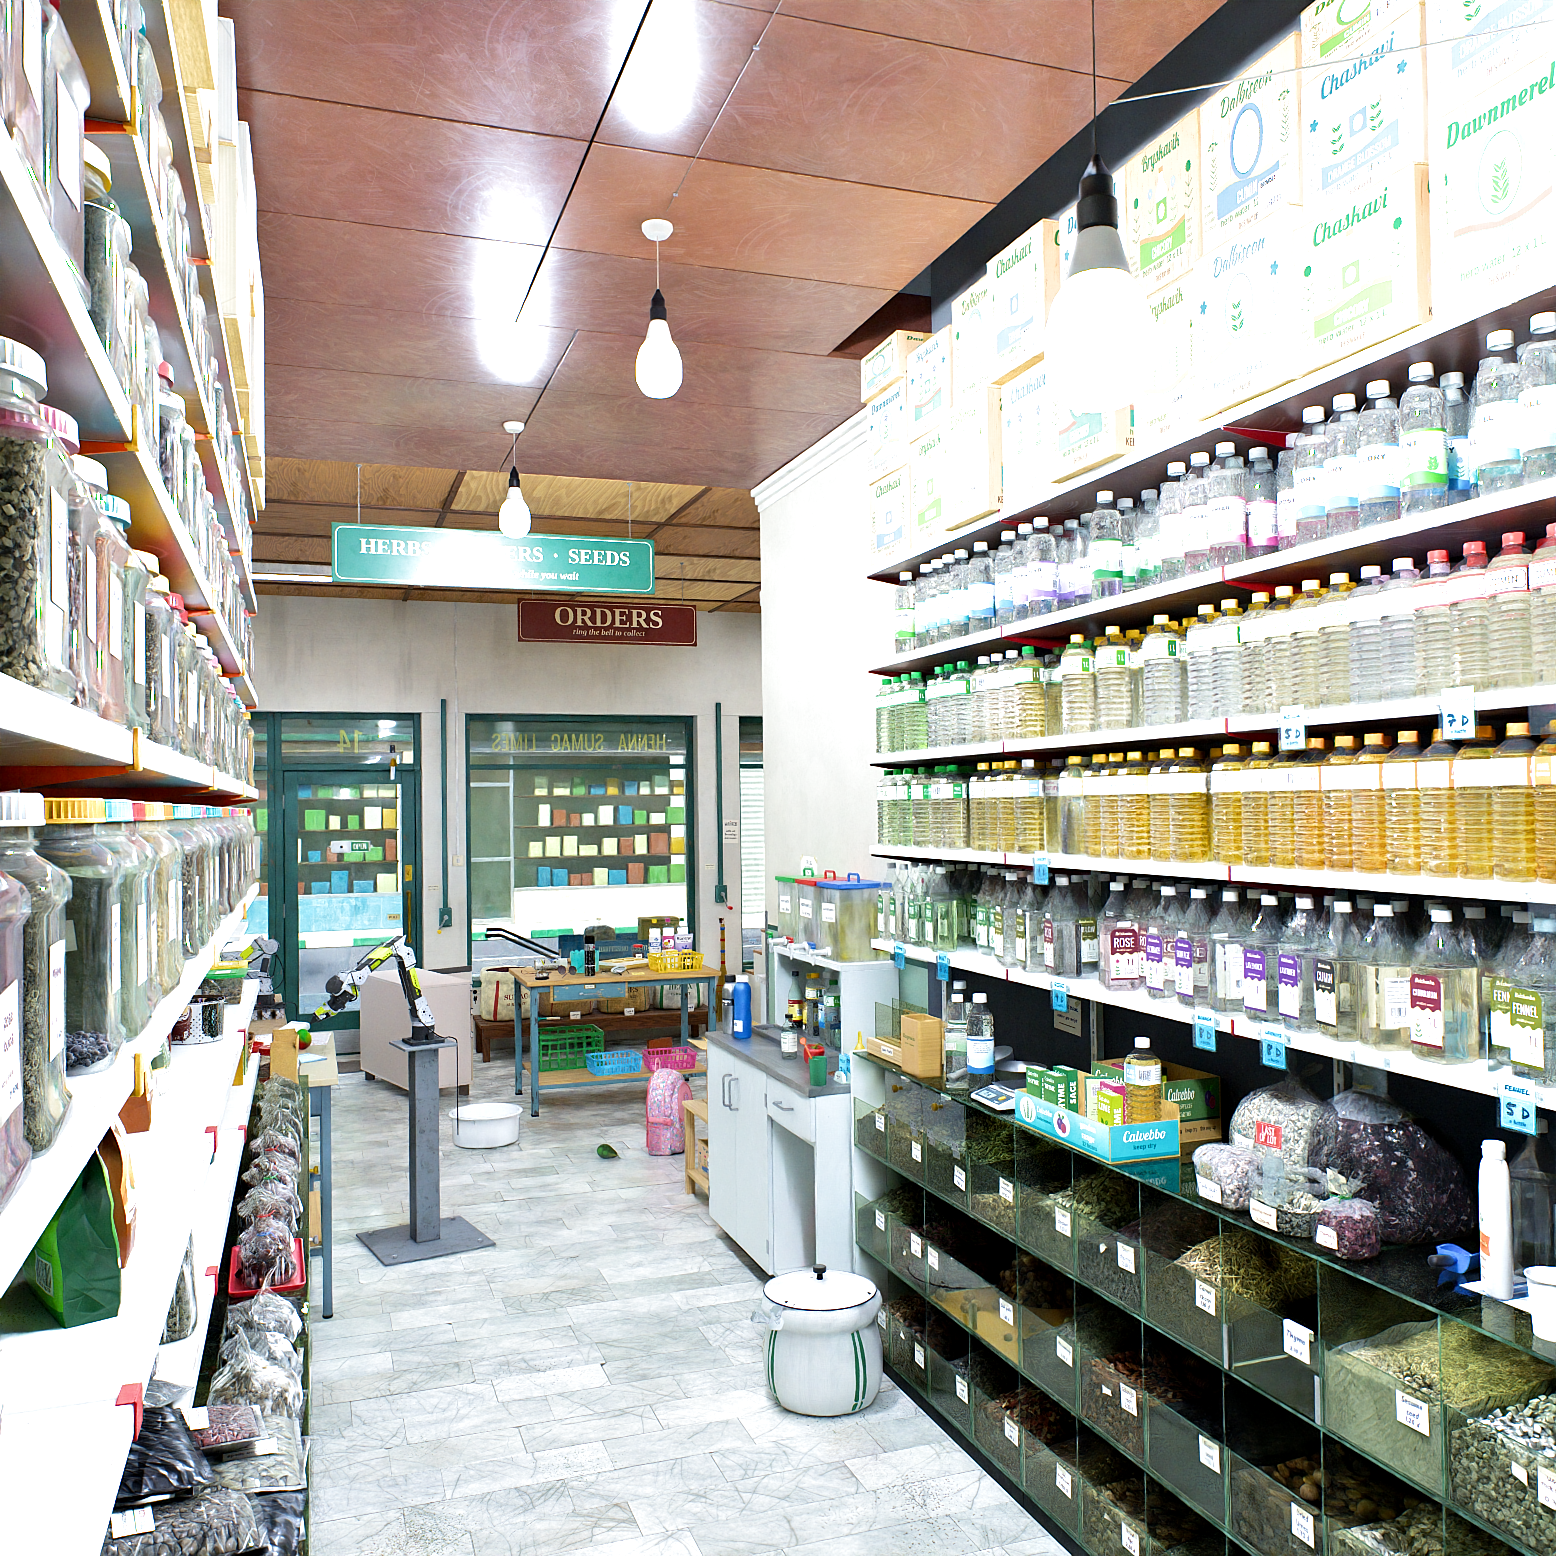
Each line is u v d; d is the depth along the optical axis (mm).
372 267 3894
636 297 4151
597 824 22351
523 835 22985
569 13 2667
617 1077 8085
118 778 1593
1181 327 3013
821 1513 3434
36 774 1153
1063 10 2678
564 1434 3887
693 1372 4303
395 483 6466
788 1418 3969
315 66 2844
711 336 4503
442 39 2751
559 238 3714
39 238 777
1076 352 1478
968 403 3885
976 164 3321
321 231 3648
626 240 3733
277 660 9721
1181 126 3004
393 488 6565
